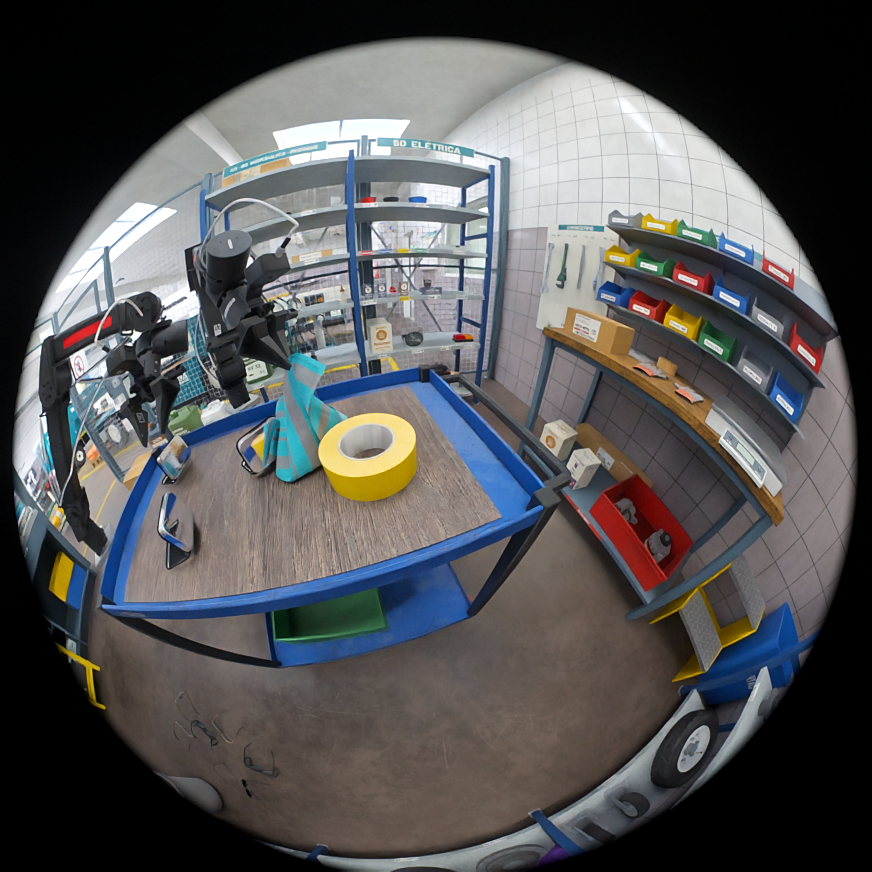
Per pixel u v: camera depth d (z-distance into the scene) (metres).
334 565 0.241
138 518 0.230
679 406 0.470
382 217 1.064
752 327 0.233
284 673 0.600
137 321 0.128
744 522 0.457
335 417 0.370
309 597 0.193
